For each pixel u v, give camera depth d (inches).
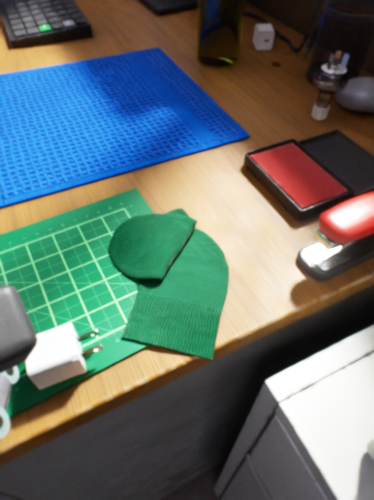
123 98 20.72
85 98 20.65
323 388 11.63
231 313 11.97
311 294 12.50
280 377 11.83
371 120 19.71
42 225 14.28
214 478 34.25
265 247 13.83
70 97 20.69
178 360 10.92
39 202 15.27
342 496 9.85
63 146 17.66
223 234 14.24
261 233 14.30
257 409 13.39
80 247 13.58
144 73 22.74
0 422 6.39
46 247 13.56
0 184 15.80
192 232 13.83
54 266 13.00
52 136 18.19
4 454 9.50
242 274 13.00
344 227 11.42
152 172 16.66
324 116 19.54
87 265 13.04
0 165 16.64
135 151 17.49
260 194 15.78
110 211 14.84
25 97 20.58
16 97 20.56
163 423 15.92
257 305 12.18
